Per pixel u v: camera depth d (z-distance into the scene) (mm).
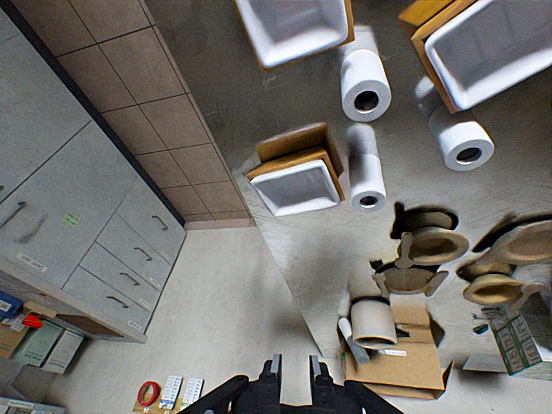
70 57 1279
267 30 258
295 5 246
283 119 361
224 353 1406
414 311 749
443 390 844
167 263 1833
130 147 1655
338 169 412
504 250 473
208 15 283
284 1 247
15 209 1036
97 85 1370
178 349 1487
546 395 996
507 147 348
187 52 314
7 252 1001
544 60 233
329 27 245
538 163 359
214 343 1456
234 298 1608
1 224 991
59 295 1135
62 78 1311
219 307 1594
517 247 484
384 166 396
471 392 1055
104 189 1415
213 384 1320
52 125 1191
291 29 262
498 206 424
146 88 1345
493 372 1078
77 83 1377
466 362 1016
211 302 1631
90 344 1656
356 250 567
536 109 308
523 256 497
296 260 631
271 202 427
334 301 772
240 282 1672
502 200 414
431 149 365
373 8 260
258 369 1312
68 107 1267
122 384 1438
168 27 297
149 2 281
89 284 1294
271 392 156
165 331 1581
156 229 1759
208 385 1323
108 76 1325
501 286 582
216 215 2055
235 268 1753
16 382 1391
